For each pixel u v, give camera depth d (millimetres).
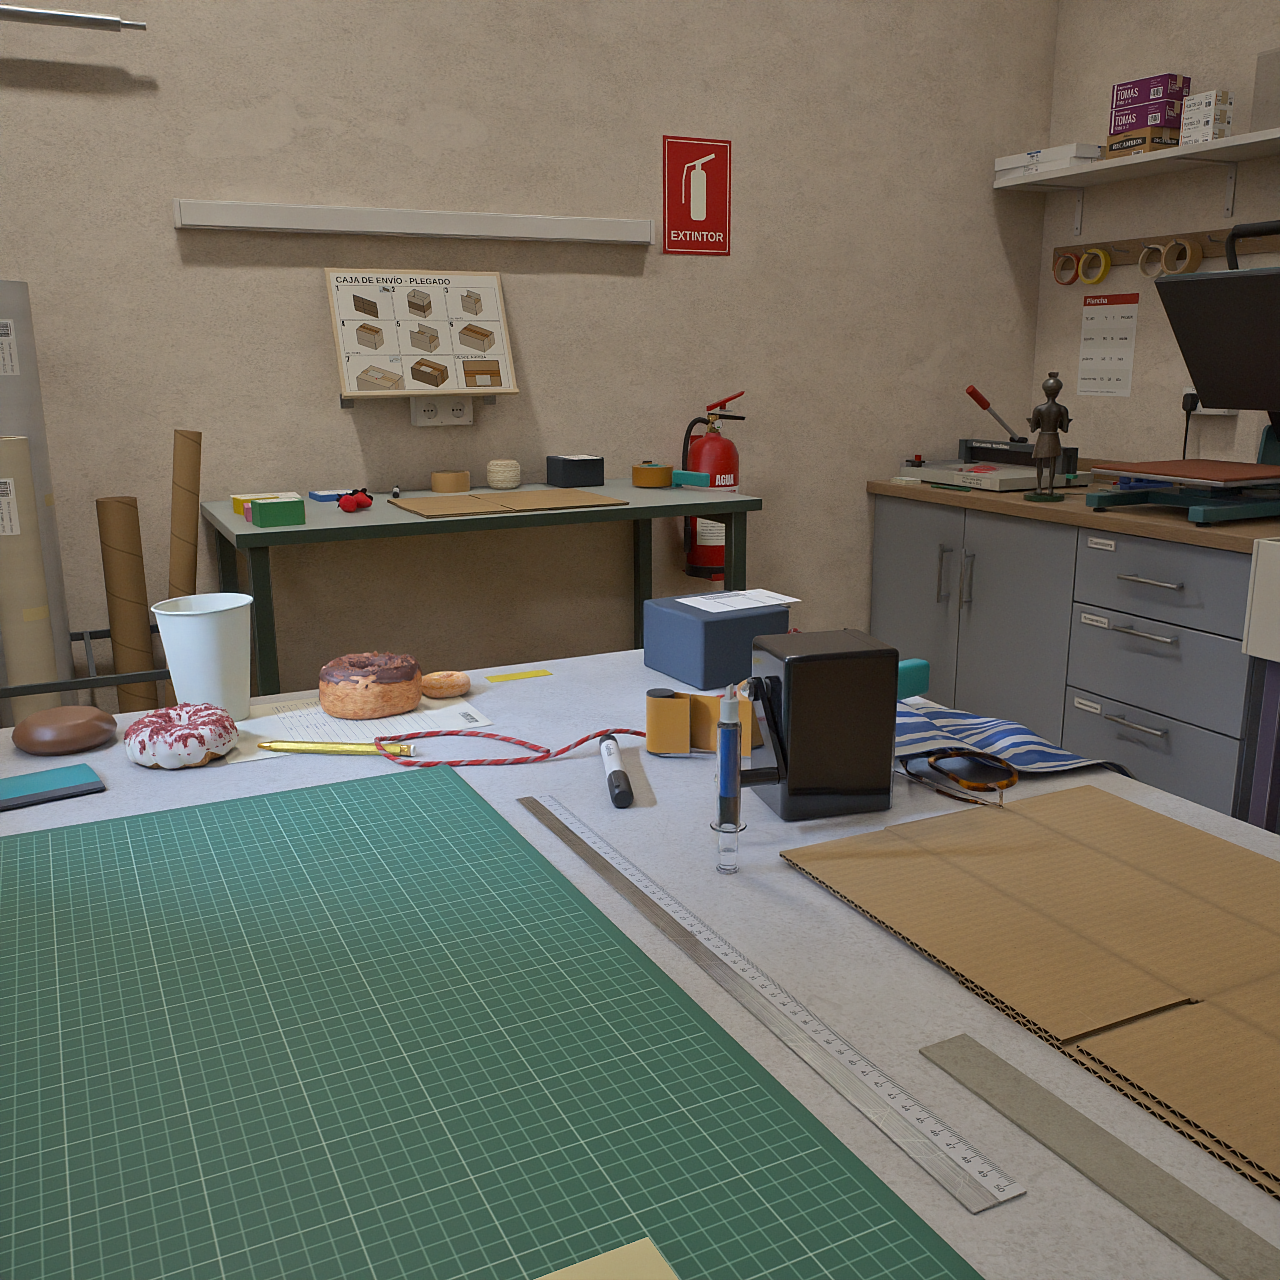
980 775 967
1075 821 852
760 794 913
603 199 3129
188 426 2800
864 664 859
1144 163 3166
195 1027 606
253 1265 447
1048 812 869
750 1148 511
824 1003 630
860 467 3664
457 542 3148
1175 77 3148
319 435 2935
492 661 3262
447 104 2906
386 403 2991
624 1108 538
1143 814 864
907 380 3674
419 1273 442
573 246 3119
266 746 1032
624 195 3152
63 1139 520
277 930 708
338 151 2819
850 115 3397
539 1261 448
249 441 2866
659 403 3321
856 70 3376
